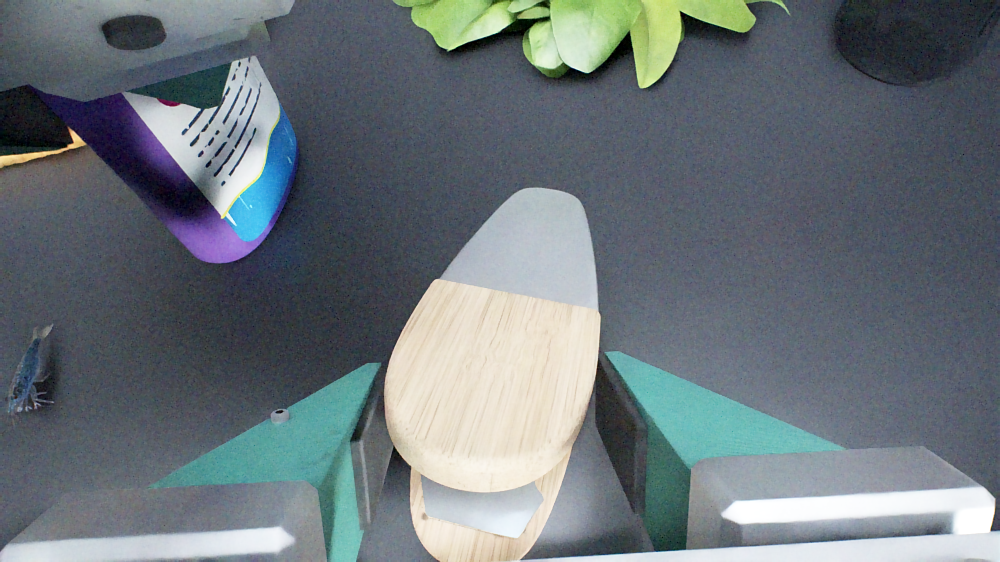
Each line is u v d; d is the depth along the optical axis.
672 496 0.081
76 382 0.165
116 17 0.059
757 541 0.061
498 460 0.093
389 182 0.198
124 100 0.124
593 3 0.208
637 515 0.144
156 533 0.060
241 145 0.163
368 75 0.225
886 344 0.164
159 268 0.183
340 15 0.243
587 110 0.213
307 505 0.065
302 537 0.062
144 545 0.059
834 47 0.226
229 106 0.155
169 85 0.104
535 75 0.222
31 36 0.058
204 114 0.146
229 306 0.176
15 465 0.153
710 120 0.209
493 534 0.135
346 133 0.210
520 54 0.228
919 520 0.061
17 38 0.057
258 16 0.069
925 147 0.200
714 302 0.172
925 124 0.205
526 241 0.155
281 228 0.190
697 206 0.190
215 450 0.084
